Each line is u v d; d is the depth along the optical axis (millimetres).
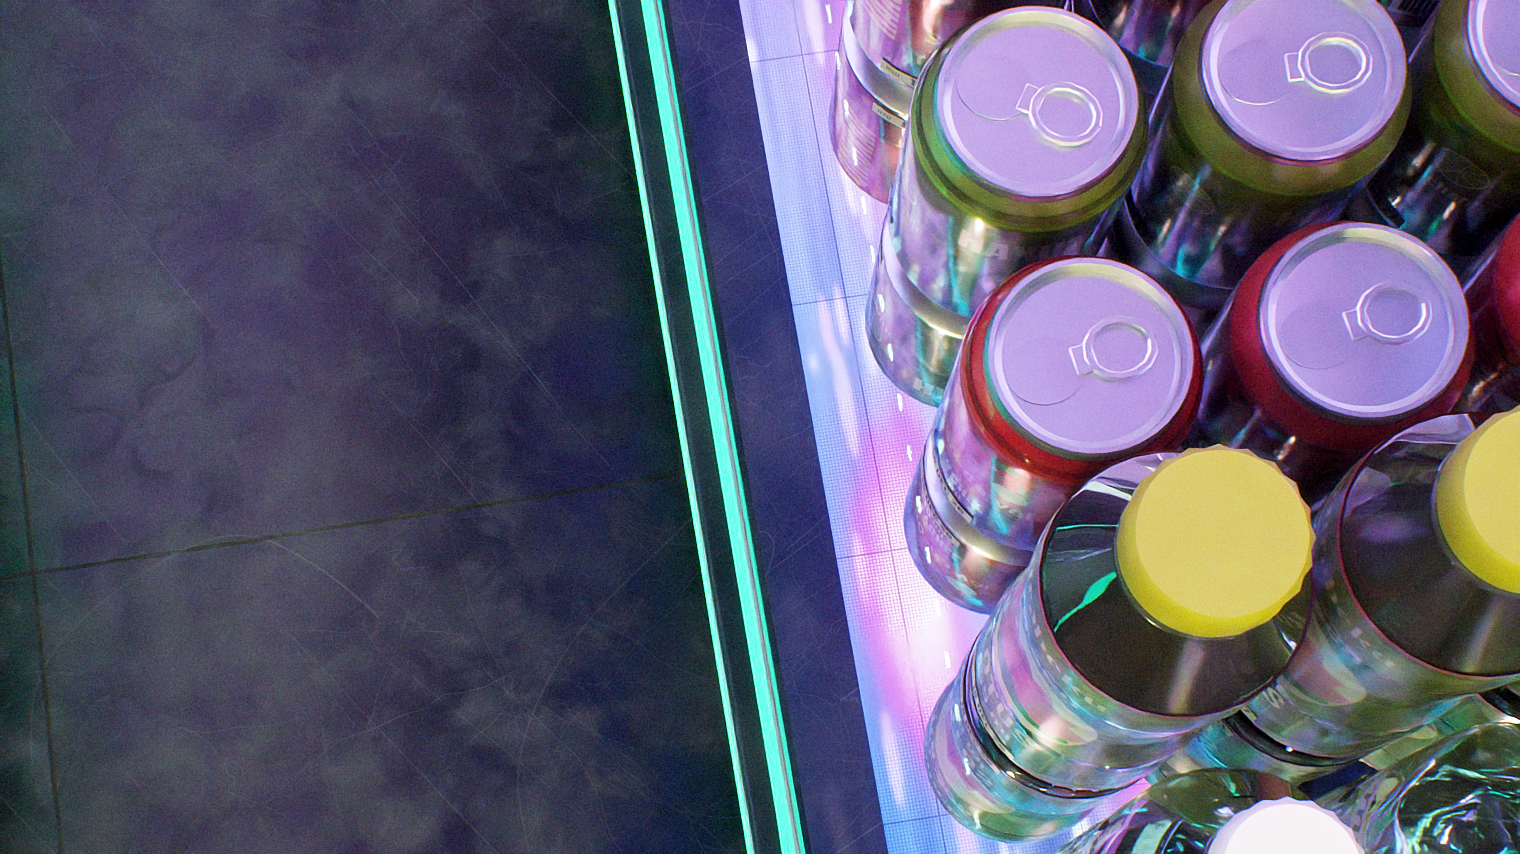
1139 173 810
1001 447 724
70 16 1495
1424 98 770
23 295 1457
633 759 1404
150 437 1440
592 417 1447
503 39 1498
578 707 1410
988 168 734
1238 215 768
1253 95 739
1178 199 785
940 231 769
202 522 1429
